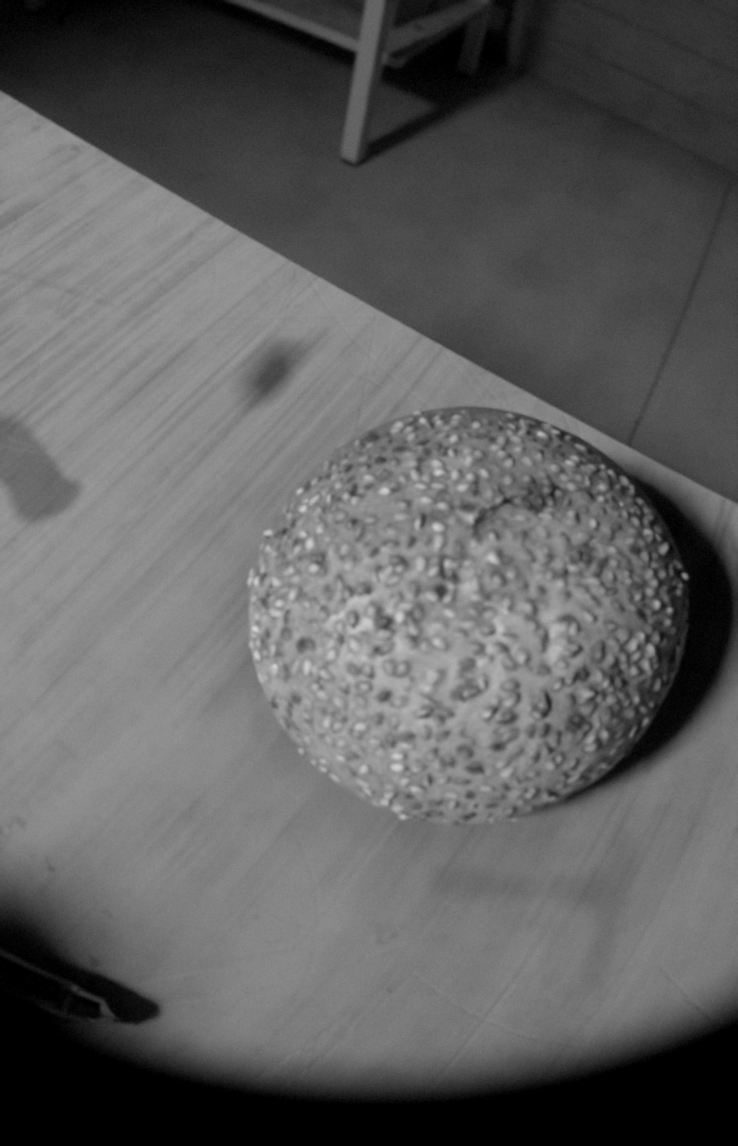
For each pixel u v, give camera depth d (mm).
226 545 132
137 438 145
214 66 1875
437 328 1336
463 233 1539
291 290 183
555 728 86
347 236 1476
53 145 209
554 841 96
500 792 85
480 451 114
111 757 97
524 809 87
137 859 84
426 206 1585
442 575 97
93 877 80
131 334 164
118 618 117
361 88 1525
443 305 1380
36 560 121
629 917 84
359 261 1430
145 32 1965
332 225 1493
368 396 163
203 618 120
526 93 2025
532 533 103
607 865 92
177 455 144
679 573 111
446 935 81
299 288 184
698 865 91
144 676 110
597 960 77
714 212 1763
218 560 129
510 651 90
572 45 1995
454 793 84
